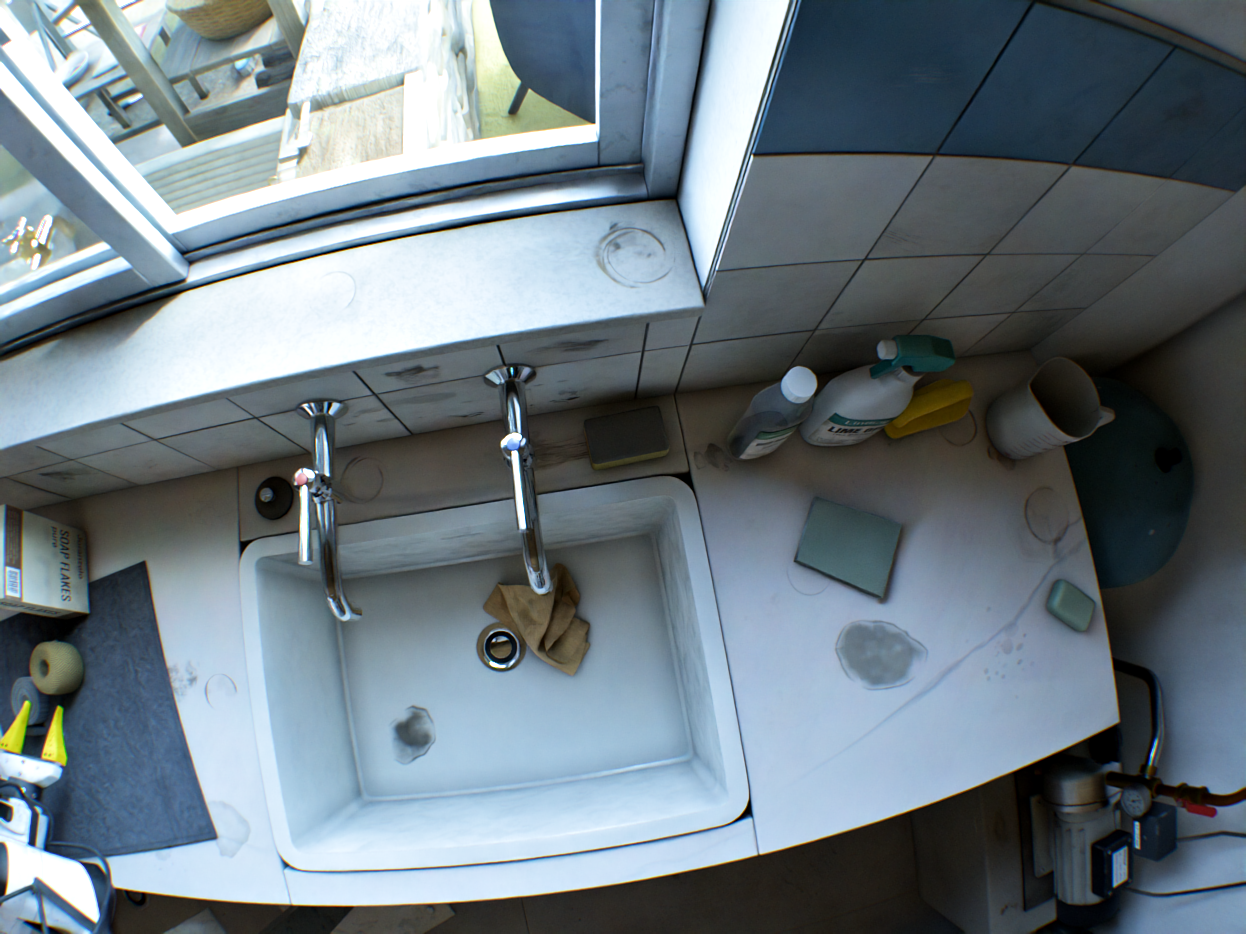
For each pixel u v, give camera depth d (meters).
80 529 0.740
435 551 0.890
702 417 0.805
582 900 1.400
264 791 0.666
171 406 0.529
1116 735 0.870
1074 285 0.628
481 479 0.777
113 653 0.694
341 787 0.827
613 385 0.745
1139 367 1.005
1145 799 0.767
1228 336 0.763
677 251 0.571
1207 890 0.711
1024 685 0.722
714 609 0.738
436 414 0.734
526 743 0.922
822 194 0.425
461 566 0.990
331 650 0.916
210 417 0.604
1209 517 0.862
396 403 0.678
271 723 0.686
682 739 0.930
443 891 0.645
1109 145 0.365
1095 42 0.263
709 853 0.667
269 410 0.622
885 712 0.714
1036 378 0.754
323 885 0.638
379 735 0.916
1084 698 0.716
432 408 0.713
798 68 0.301
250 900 0.624
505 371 0.635
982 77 0.306
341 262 0.562
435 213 0.566
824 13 0.262
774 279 0.548
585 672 0.954
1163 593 0.994
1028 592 0.755
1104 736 0.894
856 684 0.723
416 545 0.823
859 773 0.694
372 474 0.775
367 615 0.965
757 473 0.788
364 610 0.967
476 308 0.551
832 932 1.377
